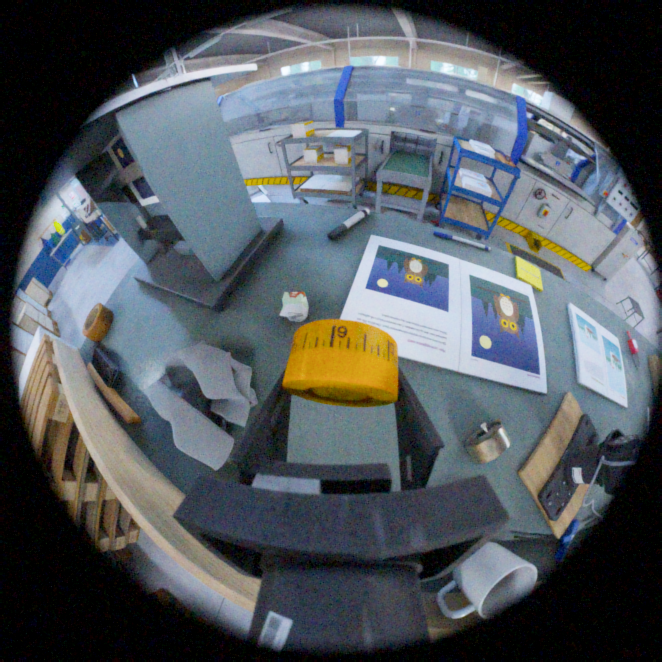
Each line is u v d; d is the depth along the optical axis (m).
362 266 0.354
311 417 0.256
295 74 1.259
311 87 1.410
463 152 0.984
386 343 0.103
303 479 0.058
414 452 0.081
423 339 0.288
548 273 0.349
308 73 1.277
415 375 0.273
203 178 0.222
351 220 0.417
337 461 0.228
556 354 0.258
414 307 0.313
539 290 0.324
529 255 1.587
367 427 0.246
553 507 0.129
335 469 0.062
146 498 0.138
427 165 1.543
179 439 0.182
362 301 0.320
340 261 0.380
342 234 0.419
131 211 0.310
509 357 0.264
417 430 0.080
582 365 0.229
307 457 0.232
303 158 1.737
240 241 0.357
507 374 0.252
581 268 1.513
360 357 0.092
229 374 0.213
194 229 0.250
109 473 0.125
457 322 0.299
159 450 0.231
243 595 0.079
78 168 0.119
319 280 0.361
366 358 0.093
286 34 2.656
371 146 1.700
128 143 0.098
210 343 0.317
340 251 0.393
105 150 0.163
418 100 1.119
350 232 0.421
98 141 0.094
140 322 0.356
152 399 0.189
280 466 0.063
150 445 0.233
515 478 0.183
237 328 0.327
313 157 1.572
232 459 0.058
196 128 0.164
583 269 1.500
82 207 2.001
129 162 0.194
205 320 0.340
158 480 0.189
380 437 0.239
